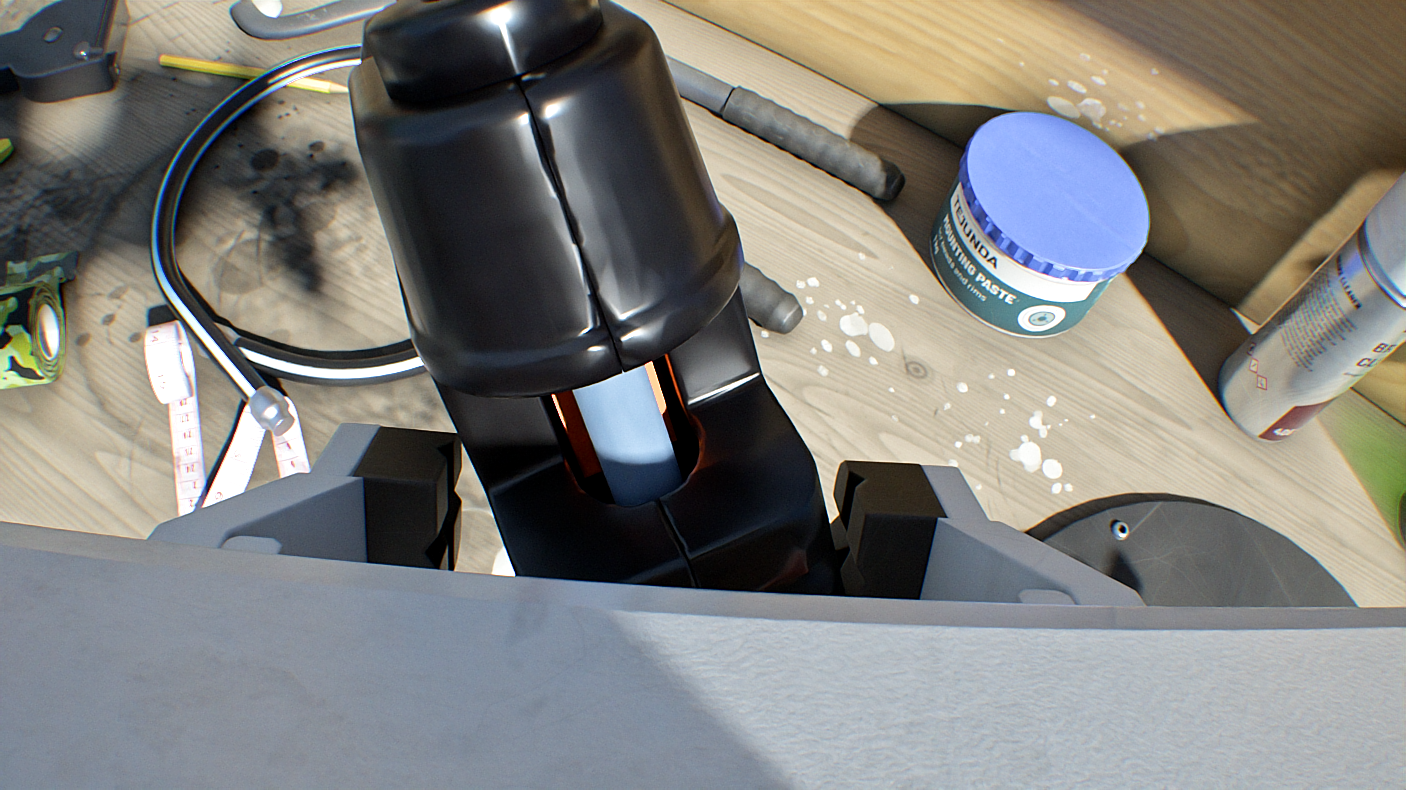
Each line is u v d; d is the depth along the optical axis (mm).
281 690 65
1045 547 111
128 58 635
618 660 72
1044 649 77
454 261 85
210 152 607
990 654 76
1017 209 560
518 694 68
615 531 108
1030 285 573
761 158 653
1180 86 547
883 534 118
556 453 114
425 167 81
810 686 71
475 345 90
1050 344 620
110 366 537
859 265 626
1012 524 565
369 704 65
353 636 71
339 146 619
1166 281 656
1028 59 592
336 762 59
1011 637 78
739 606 80
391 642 71
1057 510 572
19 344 484
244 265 575
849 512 128
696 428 115
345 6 641
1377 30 443
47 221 572
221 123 603
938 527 117
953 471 129
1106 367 619
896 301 618
